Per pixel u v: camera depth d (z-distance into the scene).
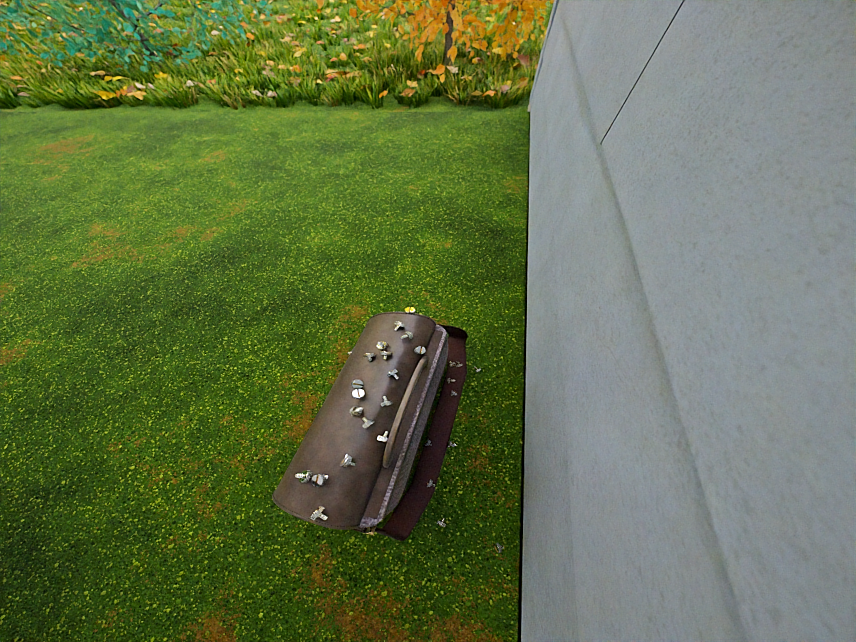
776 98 0.172
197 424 0.639
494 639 0.427
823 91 0.148
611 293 0.330
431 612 0.447
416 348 0.415
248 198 1.184
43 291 0.917
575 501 0.318
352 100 1.878
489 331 0.745
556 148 0.729
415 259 0.919
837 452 0.117
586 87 0.547
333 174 1.266
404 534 0.495
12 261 1.016
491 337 0.734
